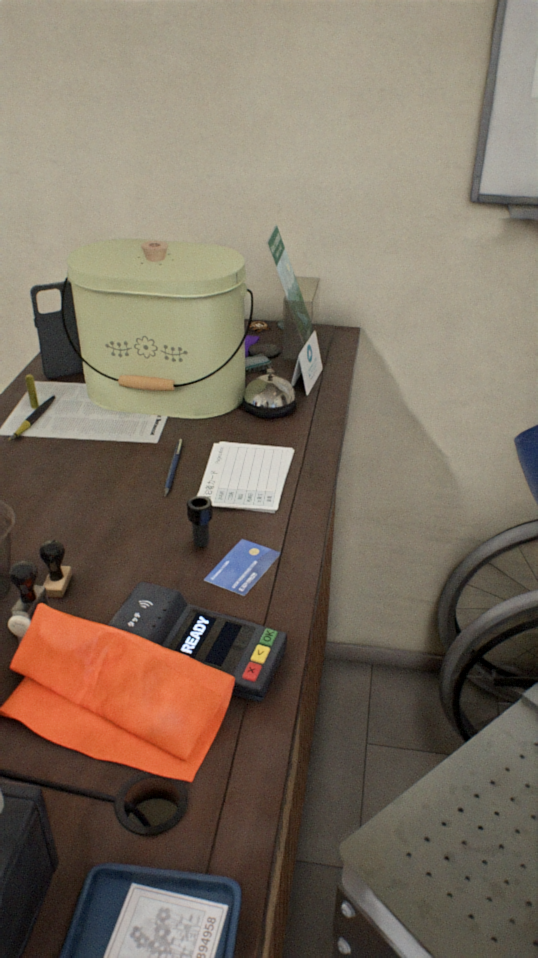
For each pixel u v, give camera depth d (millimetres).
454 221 1407
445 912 723
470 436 1635
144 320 1149
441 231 1420
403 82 1300
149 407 1232
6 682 797
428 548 1806
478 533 1763
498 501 1710
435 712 1897
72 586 914
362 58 1290
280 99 1342
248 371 1363
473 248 1428
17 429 1176
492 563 1802
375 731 1851
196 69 1337
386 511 1769
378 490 1742
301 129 1363
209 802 689
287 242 1473
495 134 1310
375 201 1409
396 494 1740
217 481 1080
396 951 745
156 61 1340
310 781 1741
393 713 1894
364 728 1858
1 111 1424
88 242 1533
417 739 1834
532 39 1230
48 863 613
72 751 731
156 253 1152
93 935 592
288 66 1313
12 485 1078
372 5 1248
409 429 1648
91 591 907
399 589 1885
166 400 1219
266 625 865
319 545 978
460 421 1620
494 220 1396
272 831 667
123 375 1197
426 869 756
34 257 1567
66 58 1359
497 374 1552
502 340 1513
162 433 1193
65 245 1543
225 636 812
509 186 1351
